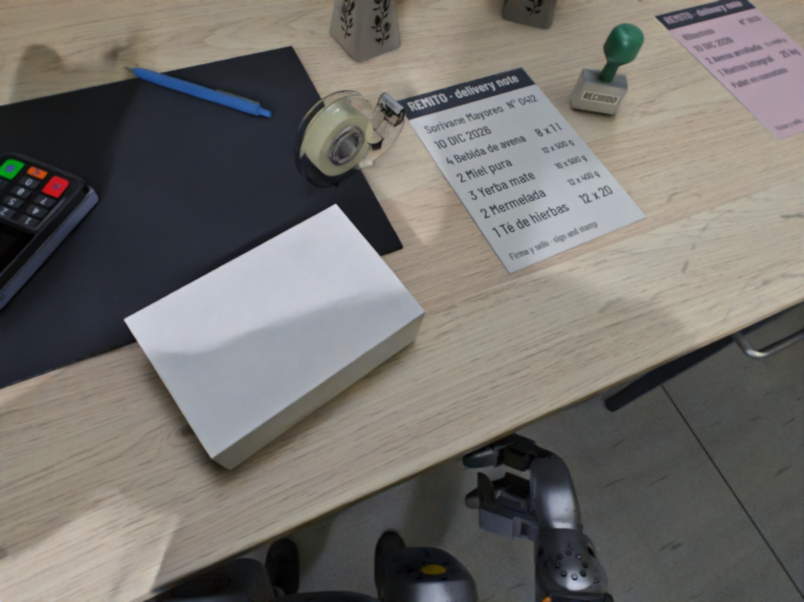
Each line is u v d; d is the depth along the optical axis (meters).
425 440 0.339
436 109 0.485
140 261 0.373
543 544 0.432
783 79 0.566
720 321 0.409
